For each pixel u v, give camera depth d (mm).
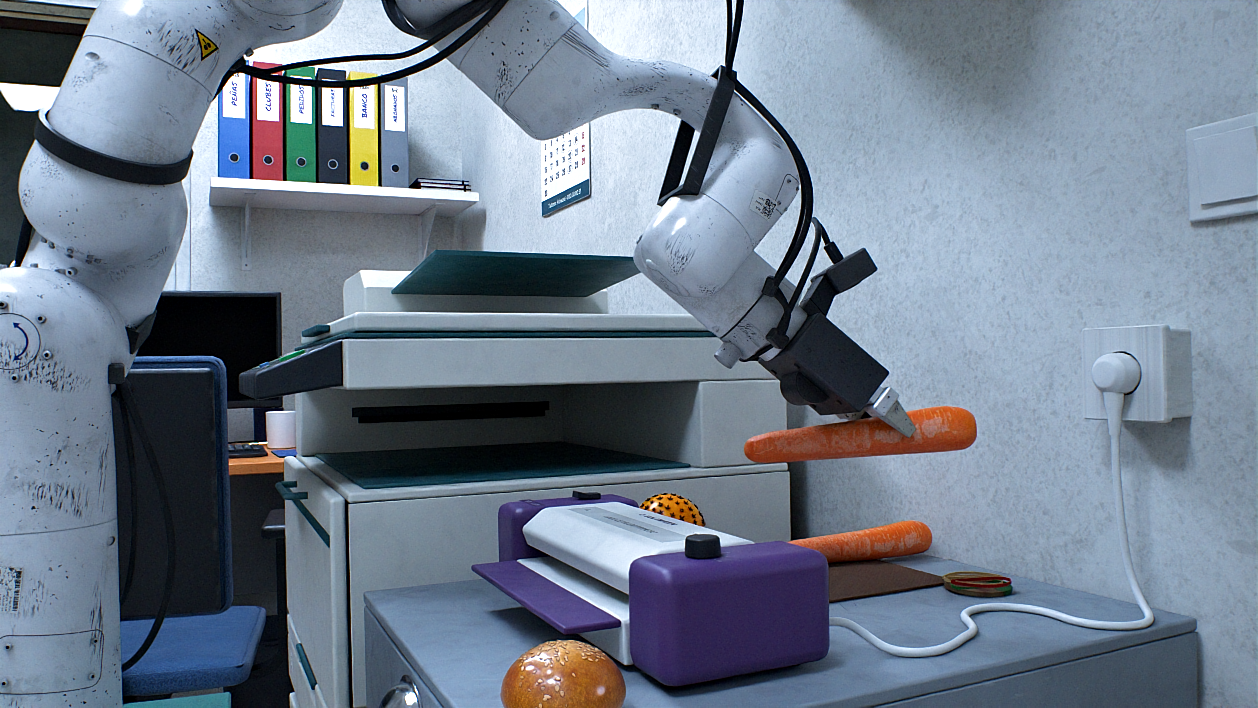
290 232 2738
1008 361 980
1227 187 750
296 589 1367
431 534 1049
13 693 524
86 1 2625
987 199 1003
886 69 1147
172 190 596
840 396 745
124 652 1586
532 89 642
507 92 651
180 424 1455
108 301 644
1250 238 746
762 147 685
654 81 663
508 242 2530
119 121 554
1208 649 780
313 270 2764
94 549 558
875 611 830
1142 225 835
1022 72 956
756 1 1410
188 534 1469
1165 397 775
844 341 749
